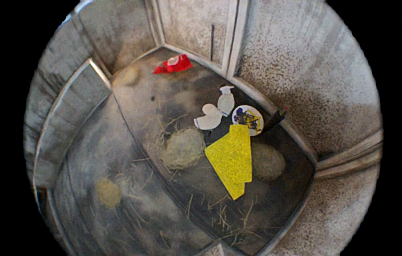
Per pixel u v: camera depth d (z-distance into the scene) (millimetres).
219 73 760
